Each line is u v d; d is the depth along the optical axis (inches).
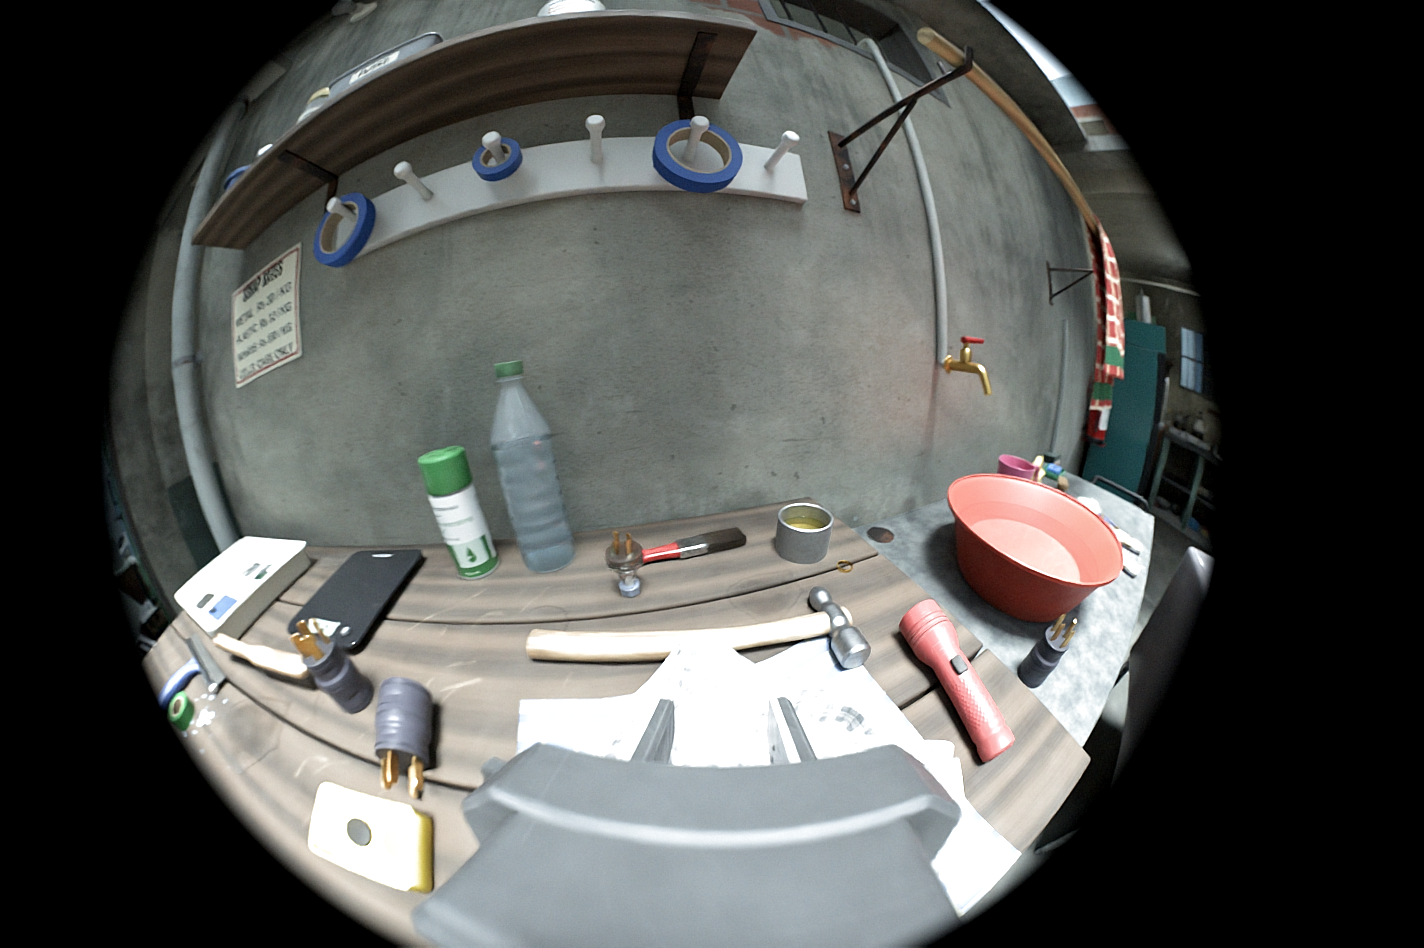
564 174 12.37
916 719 5.79
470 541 14.27
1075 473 36.54
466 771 5.42
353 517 16.73
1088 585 5.47
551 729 7.37
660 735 3.25
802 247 15.96
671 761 5.83
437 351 14.88
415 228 11.78
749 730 6.50
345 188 9.58
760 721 6.79
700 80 10.14
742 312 16.84
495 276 14.23
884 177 14.55
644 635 10.34
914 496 23.59
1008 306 19.35
